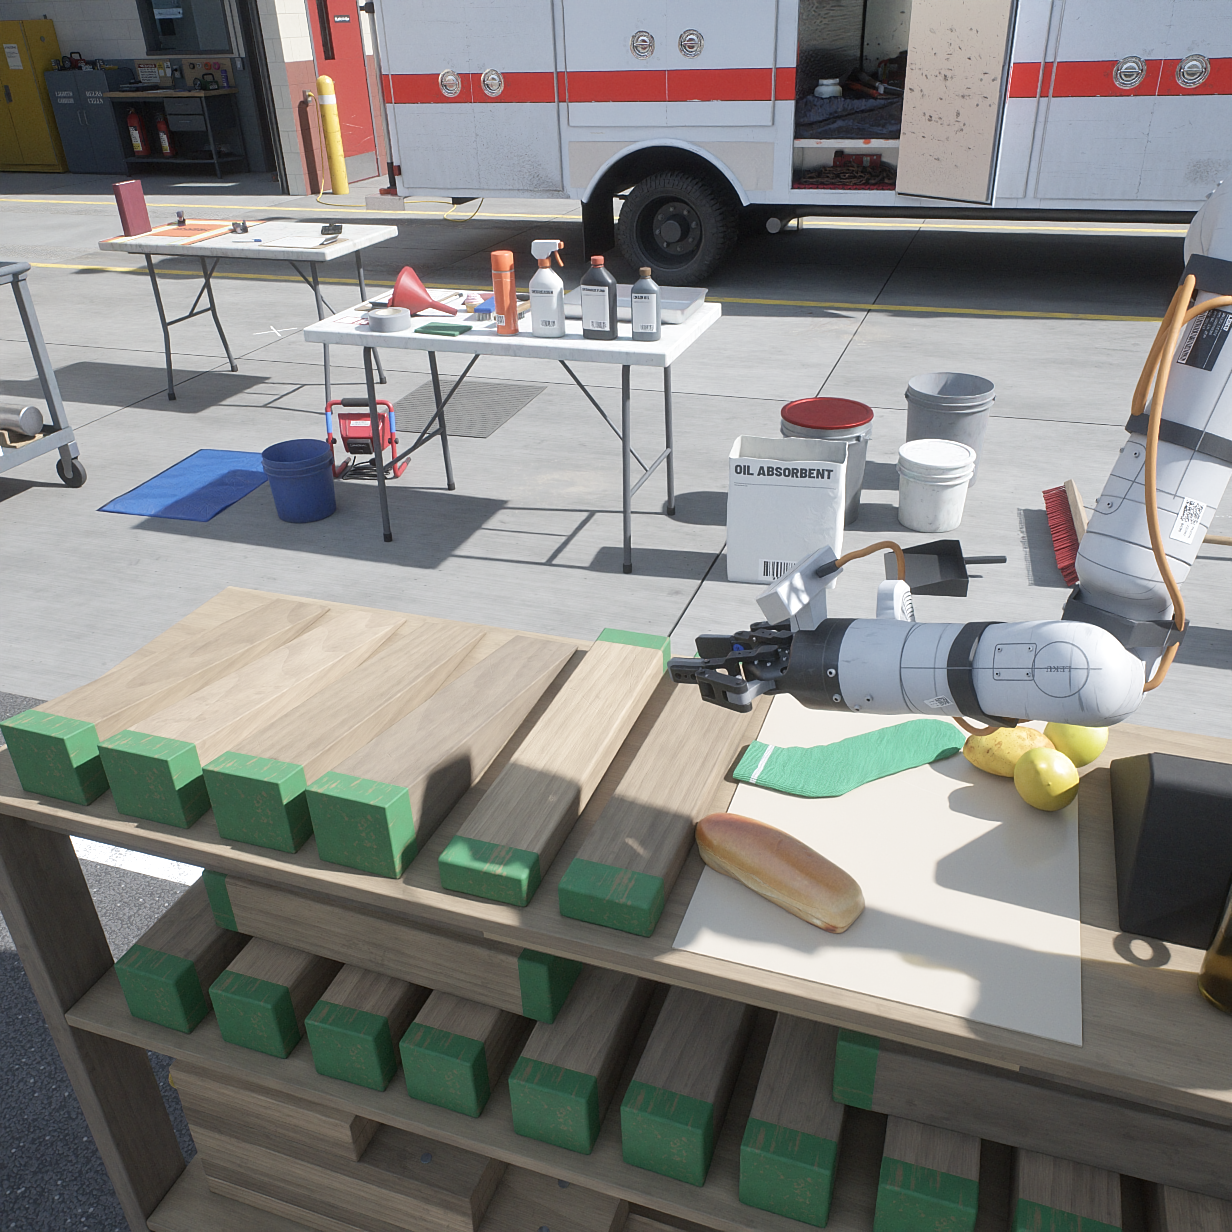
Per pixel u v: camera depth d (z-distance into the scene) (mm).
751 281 7154
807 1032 1185
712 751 1151
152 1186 1564
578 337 3233
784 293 6829
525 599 3377
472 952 1193
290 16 10642
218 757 1089
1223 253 686
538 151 6828
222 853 1092
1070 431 4518
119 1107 1475
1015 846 1061
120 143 12865
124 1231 1650
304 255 4613
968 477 3633
